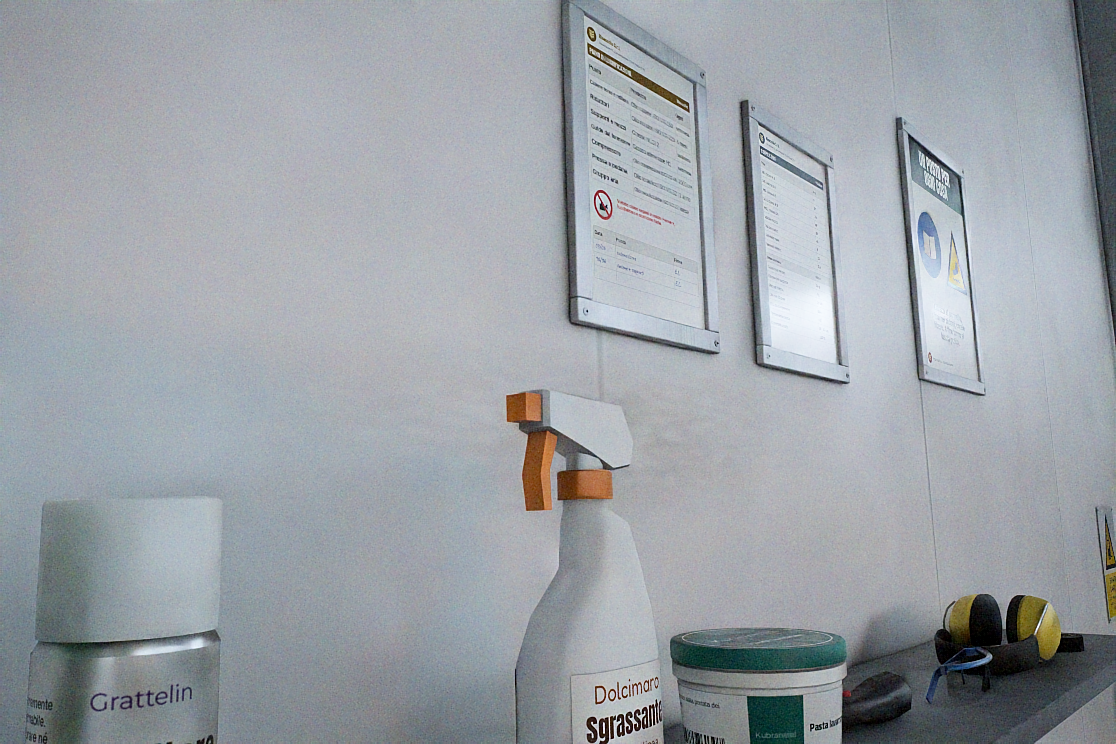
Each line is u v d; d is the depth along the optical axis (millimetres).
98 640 305
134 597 310
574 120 865
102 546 310
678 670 653
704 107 1060
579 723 480
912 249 1556
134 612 309
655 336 925
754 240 1122
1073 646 1235
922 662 1182
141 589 311
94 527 310
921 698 956
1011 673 1070
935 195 1699
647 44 982
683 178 1015
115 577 309
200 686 323
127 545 311
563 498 531
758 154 1151
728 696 617
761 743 608
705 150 1050
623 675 502
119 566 310
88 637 305
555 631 497
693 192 1028
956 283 1732
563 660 487
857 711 810
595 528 525
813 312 1231
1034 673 1083
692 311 996
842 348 1276
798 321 1193
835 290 1288
